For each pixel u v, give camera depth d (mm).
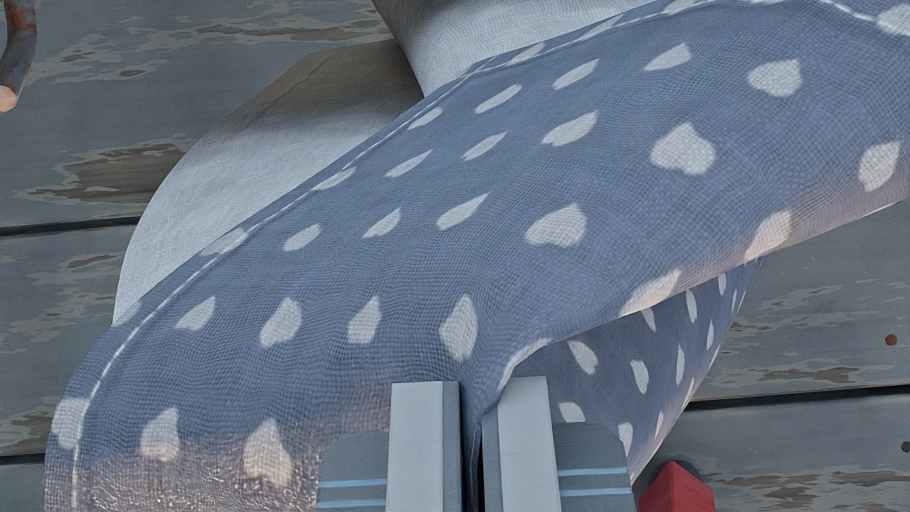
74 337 1207
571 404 263
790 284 1159
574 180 217
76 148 1184
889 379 1164
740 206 215
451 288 212
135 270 308
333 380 220
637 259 207
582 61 253
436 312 211
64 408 247
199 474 232
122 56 1171
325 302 229
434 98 284
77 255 1197
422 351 211
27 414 1219
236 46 1163
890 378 1164
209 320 241
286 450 223
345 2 1152
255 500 229
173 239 311
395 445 191
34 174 1190
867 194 227
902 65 227
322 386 221
